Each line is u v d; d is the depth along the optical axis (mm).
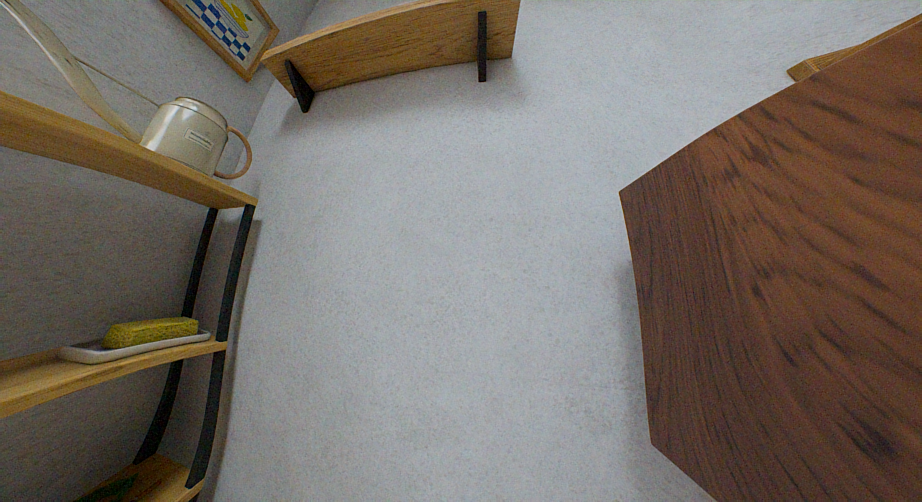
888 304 80
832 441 90
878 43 84
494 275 293
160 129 248
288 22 599
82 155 216
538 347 257
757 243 103
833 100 88
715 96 287
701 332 129
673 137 286
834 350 87
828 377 88
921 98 78
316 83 474
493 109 369
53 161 242
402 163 377
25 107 165
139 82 300
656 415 158
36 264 235
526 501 208
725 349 115
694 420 130
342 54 403
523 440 229
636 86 323
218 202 380
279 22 565
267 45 522
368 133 417
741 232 109
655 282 174
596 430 215
